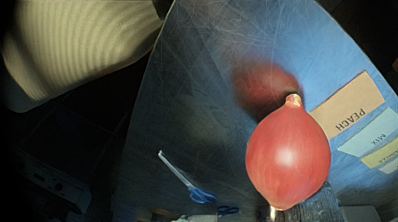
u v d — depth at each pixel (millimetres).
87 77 121
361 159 218
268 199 120
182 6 101
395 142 196
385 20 498
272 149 111
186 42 117
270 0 100
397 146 203
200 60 125
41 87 117
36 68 100
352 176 255
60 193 699
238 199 297
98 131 1180
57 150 1105
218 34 114
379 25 511
